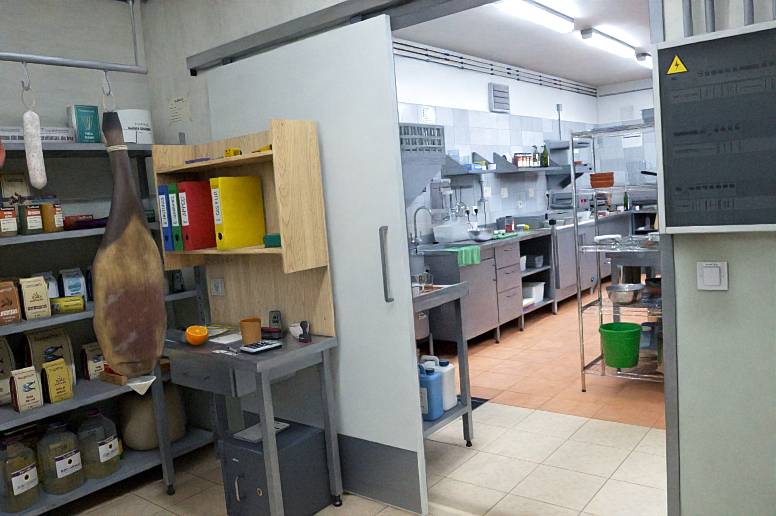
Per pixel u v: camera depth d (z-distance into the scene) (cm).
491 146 674.8
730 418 186.9
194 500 295.6
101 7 336.3
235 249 270.8
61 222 284.7
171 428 329.3
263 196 290.4
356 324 272.3
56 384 281.1
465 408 328.1
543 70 757.5
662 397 380.9
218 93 311.3
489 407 390.6
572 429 344.4
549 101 794.0
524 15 467.8
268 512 259.1
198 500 295.3
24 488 266.2
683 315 192.0
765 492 183.1
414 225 551.0
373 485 278.4
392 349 261.2
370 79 250.3
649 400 377.9
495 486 286.1
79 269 314.0
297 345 262.9
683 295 191.2
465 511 265.9
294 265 254.7
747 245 178.3
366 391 273.7
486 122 666.6
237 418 345.2
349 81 257.2
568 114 842.3
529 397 402.6
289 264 252.5
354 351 275.1
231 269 312.6
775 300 175.5
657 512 250.8
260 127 294.9
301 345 262.3
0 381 279.8
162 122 354.2
